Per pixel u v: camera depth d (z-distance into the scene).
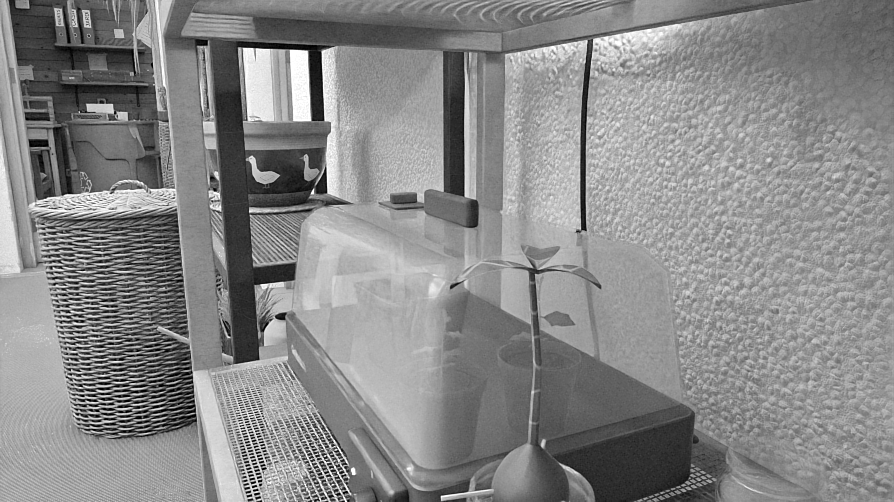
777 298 0.510
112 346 1.504
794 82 0.481
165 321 1.541
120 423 1.557
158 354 1.553
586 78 0.682
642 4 0.550
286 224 1.152
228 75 0.743
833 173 0.460
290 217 1.245
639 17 0.555
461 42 0.740
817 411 0.488
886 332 0.436
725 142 0.543
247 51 2.726
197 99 0.642
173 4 0.439
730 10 0.472
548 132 0.775
